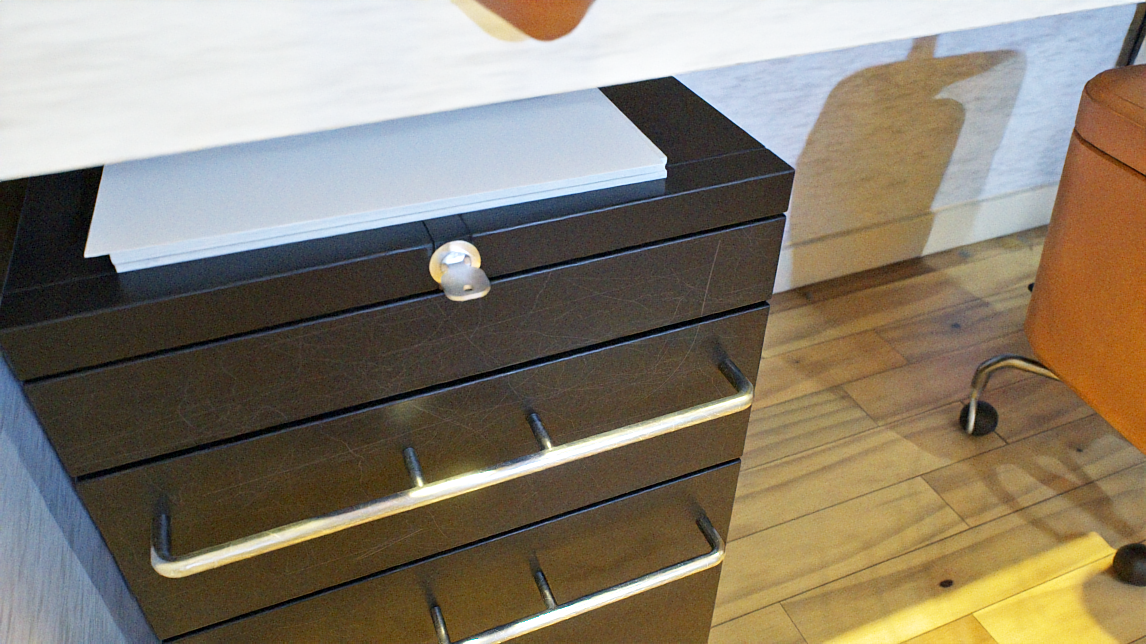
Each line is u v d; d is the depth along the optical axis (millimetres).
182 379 418
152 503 455
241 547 445
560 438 551
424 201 434
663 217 475
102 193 440
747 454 1112
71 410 404
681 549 686
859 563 976
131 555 470
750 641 896
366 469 501
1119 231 850
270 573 521
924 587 950
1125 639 899
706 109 559
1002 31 1271
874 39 415
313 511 504
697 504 657
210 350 414
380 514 468
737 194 486
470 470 536
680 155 506
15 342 374
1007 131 1405
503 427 524
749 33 385
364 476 503
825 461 1102
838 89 1215
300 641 570
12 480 528
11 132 294
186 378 418
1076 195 894
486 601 625
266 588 527
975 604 933
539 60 354
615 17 356
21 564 510
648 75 378
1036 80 1360
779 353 1278
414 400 484
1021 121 1404
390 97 339
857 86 1225
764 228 511
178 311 396
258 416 448
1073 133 897
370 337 446
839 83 1209
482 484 485
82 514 649
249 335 419
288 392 447
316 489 495
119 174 457
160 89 304
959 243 1507
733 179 482
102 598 648
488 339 478
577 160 471
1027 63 1330
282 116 327
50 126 298
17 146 297
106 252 395
